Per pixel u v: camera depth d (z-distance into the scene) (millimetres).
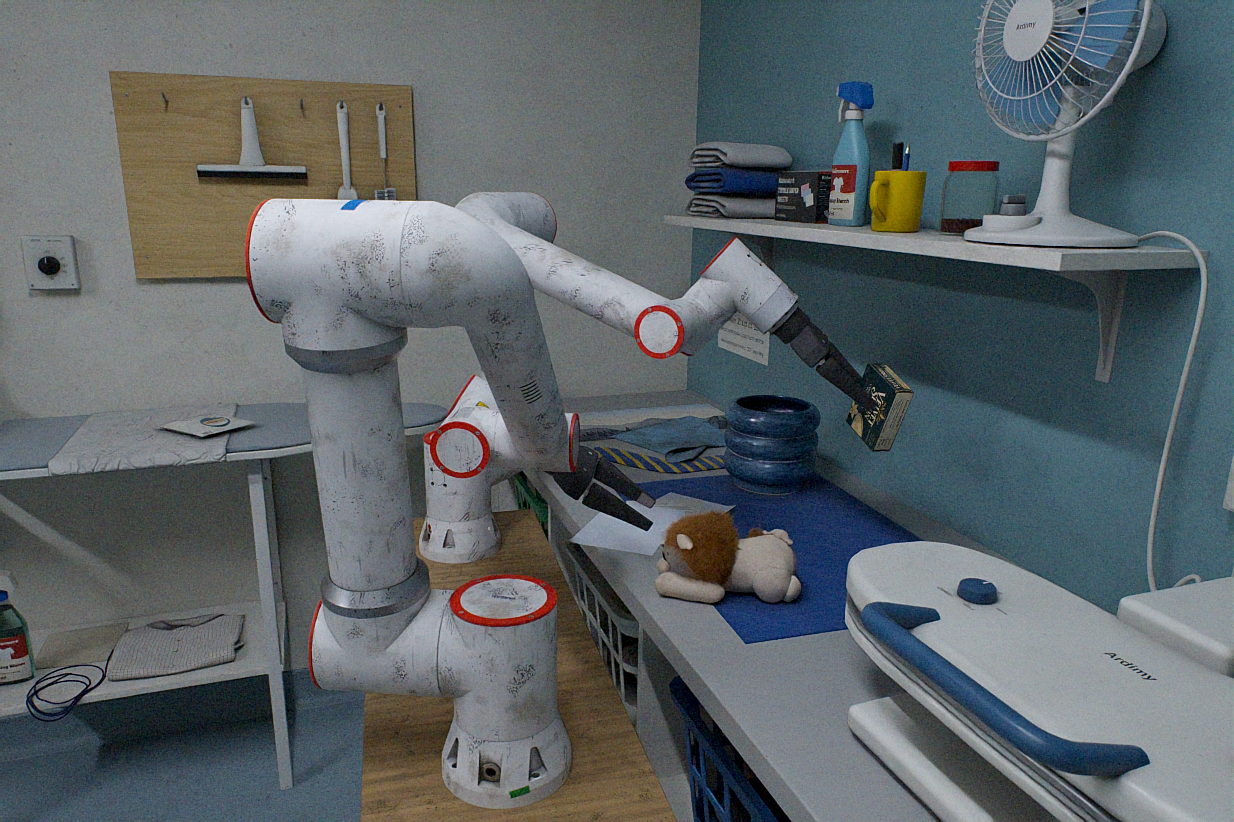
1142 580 1195
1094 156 1216
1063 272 1155
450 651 900
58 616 2183
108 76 1930
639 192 2411
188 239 2040
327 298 759
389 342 803
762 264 1313
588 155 2337
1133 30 1021
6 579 1881
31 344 2012
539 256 1332
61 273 1966
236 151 2026
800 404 1781
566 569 1938
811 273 1922
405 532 895
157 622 2205
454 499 1499
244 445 1837
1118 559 1229
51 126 1918
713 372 2433
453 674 902
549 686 935
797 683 1057
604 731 1054
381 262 743
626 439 2056
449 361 2353
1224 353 1064
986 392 1447
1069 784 704
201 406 2125
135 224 1995
